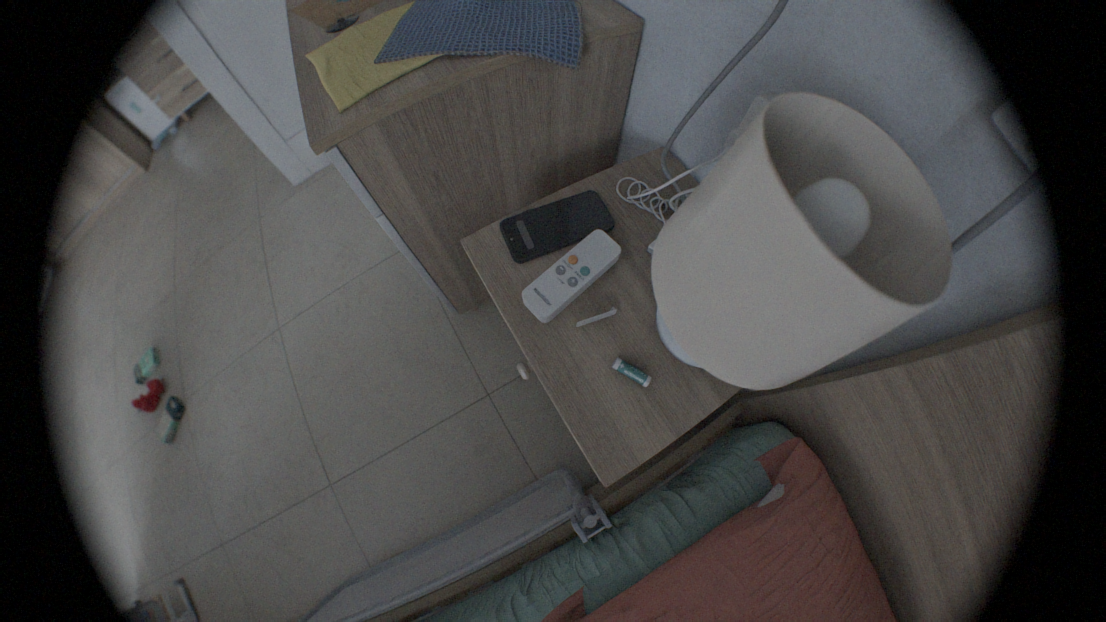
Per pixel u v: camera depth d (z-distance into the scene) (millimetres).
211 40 557
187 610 672
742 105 347
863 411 336
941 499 243
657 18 364
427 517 868
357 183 393
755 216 166
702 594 320
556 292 410
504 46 342
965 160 156
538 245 444
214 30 540
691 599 320
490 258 449
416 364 994
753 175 162
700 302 237
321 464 900
